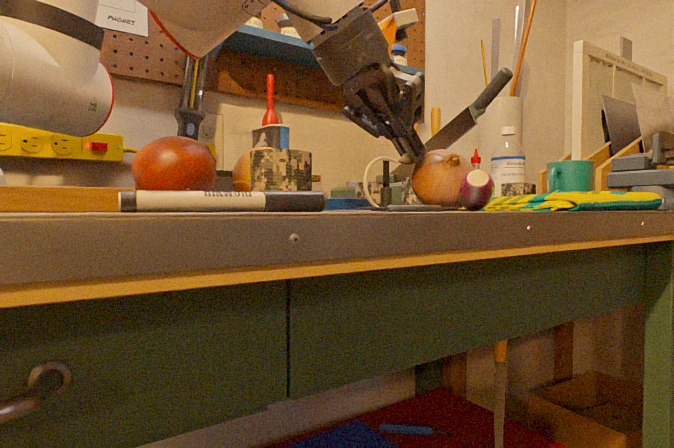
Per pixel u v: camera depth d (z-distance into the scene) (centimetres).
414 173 50.8
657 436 68.6
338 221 27.0
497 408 71.6
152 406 27.6
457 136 82.2
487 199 42.6
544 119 151.5
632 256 66.8
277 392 32.6
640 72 117.4
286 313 33.7
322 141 99.8
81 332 25.3
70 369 25.0
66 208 30.8
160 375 27.8
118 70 73.5
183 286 21.9
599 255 60.8
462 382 122.2
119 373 26.4
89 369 25.5
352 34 42.3
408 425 80.4
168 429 28.2
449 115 123.9
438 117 107.2
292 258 25.2
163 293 27.8
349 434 80.0
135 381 27.0
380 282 38.1
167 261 21.3
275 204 29.4
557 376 155.3
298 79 93.2
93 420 25.7
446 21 122.2
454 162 48.1
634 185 69.5
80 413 25.3
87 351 25.5
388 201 39.5
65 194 30.8
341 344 35.9
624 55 113.6
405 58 110.5
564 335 153.0
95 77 56.5
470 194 42.4
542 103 150.5
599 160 102.1
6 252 17.7
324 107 97.5
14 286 18.0
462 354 121.9
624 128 106.8
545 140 152.2
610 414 121.7
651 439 69.3
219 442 87.7
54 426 24.6
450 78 123.7
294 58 89.1
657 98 104.1
